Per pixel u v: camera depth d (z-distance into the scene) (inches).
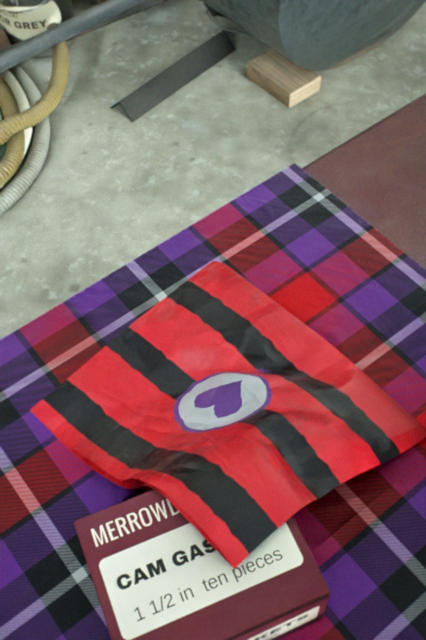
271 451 17.32
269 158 60.81
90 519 16.48
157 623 15.21
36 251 56.06
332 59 65.03
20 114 57.78
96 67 68.07
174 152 61.55
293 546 16.01
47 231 57.14
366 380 20.31
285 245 23.28
